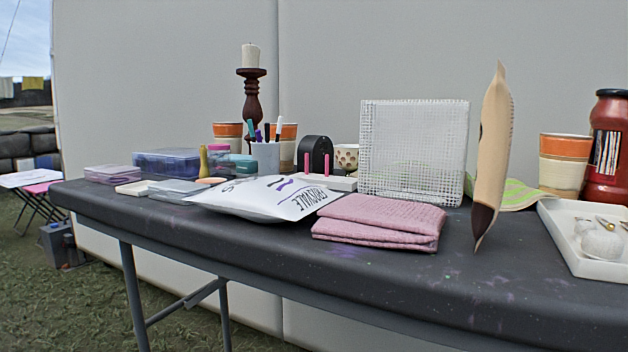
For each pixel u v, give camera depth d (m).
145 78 1.128
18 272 1.603
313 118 0.834
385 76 0.726
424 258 0.285
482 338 0.257
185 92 1.038
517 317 0.220
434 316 0.251
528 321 0.216
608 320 0.190
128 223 0.440
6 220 2.440
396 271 0.265
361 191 0.500
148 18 1.067
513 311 0.221
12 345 1.024
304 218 0.393
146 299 1.453
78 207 0.513
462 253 0.294
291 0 0.800
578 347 0.201
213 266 0.401
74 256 1.705
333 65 0.781
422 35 0.670
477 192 0.281
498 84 0.251
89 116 1.368
